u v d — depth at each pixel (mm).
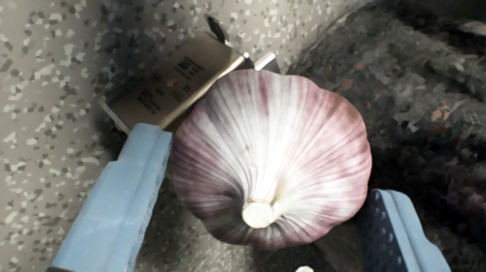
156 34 170
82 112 167
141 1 160
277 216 110
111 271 81
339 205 124
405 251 111
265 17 199
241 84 124
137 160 109
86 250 82
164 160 116
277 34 208
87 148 176
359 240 136
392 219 121
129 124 160
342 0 224
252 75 127
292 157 115
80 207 187
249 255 285
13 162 160
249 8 191
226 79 127
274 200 108
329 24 227
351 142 123
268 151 114
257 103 120
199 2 175
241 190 113
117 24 159
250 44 201
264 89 122
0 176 160
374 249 125
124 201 95
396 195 131
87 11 150
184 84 162
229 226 126
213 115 123
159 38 172
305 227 124
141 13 162
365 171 128
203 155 122
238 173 115
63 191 178
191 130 128
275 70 192
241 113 119
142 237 103
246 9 190
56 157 169
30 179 167
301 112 119
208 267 264
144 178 105
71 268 78
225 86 125
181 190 132
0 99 147
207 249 255
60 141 167
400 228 119
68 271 76
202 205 127
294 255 322
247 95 121
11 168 161
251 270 296
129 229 90
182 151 128
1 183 161
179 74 167
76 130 169
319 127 119
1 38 138
